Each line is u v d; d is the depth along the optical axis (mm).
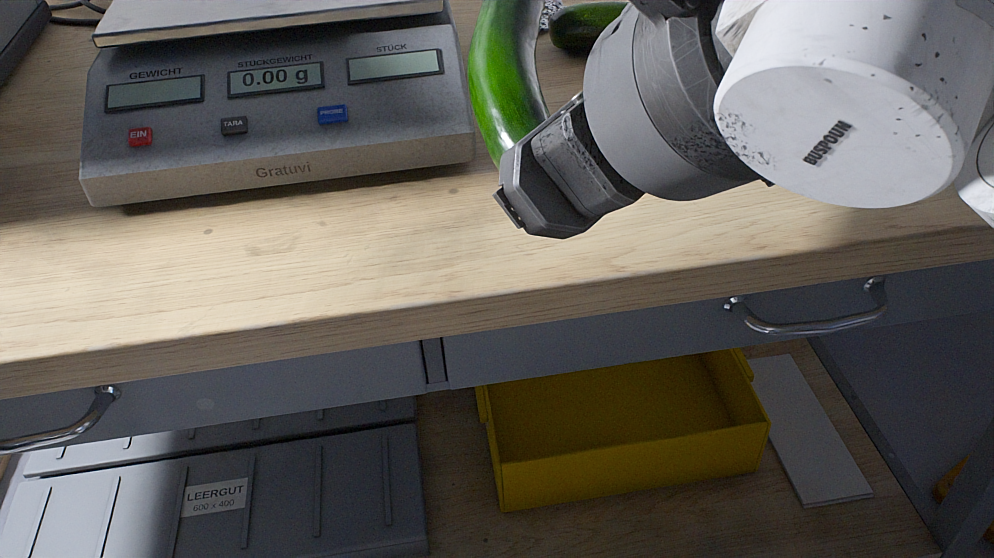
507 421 1262
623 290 555
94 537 1076
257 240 598
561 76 782
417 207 621
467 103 643
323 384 653
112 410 635
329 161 627
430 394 1322
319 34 682
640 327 666
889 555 1062
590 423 1251
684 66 258
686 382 1306
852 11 184
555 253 568
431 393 1323
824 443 1197
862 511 1115
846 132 199
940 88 178
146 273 574
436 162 643
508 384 1322
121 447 1189
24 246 607
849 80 182
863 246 563
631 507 1138
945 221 574
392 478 1125
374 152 628
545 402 1288
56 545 1070
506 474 1078
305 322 530
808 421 1230
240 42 677
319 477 1127
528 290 542
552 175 367
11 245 609
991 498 974
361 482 1122
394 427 1192
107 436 654
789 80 192
